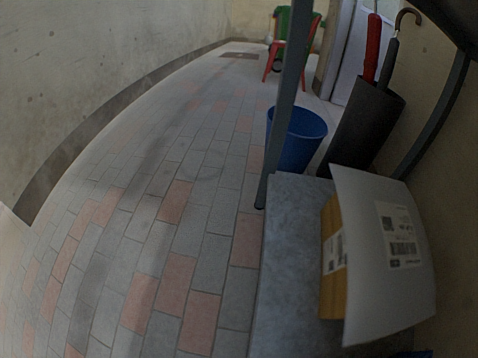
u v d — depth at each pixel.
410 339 0.144
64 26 0.382
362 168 0.554
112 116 1.061
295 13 0.197
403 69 0.372
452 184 0.207
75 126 0.742
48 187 0.596
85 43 0.587
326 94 1.379
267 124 0.598
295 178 0.486
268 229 0.381
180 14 1.472
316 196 0.446
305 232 0.376
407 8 0.200
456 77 0.125
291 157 0.590
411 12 0.197
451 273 0.144
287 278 0.307
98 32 0.638
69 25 0.409
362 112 0.437
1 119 0.238
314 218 0.401
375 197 0.248
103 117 0.971
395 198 0.247
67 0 0.287
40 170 0.532
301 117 0.680
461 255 0.131
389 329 0.118
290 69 0.278
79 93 0.701
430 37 0.181
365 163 0.533
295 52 0.251
